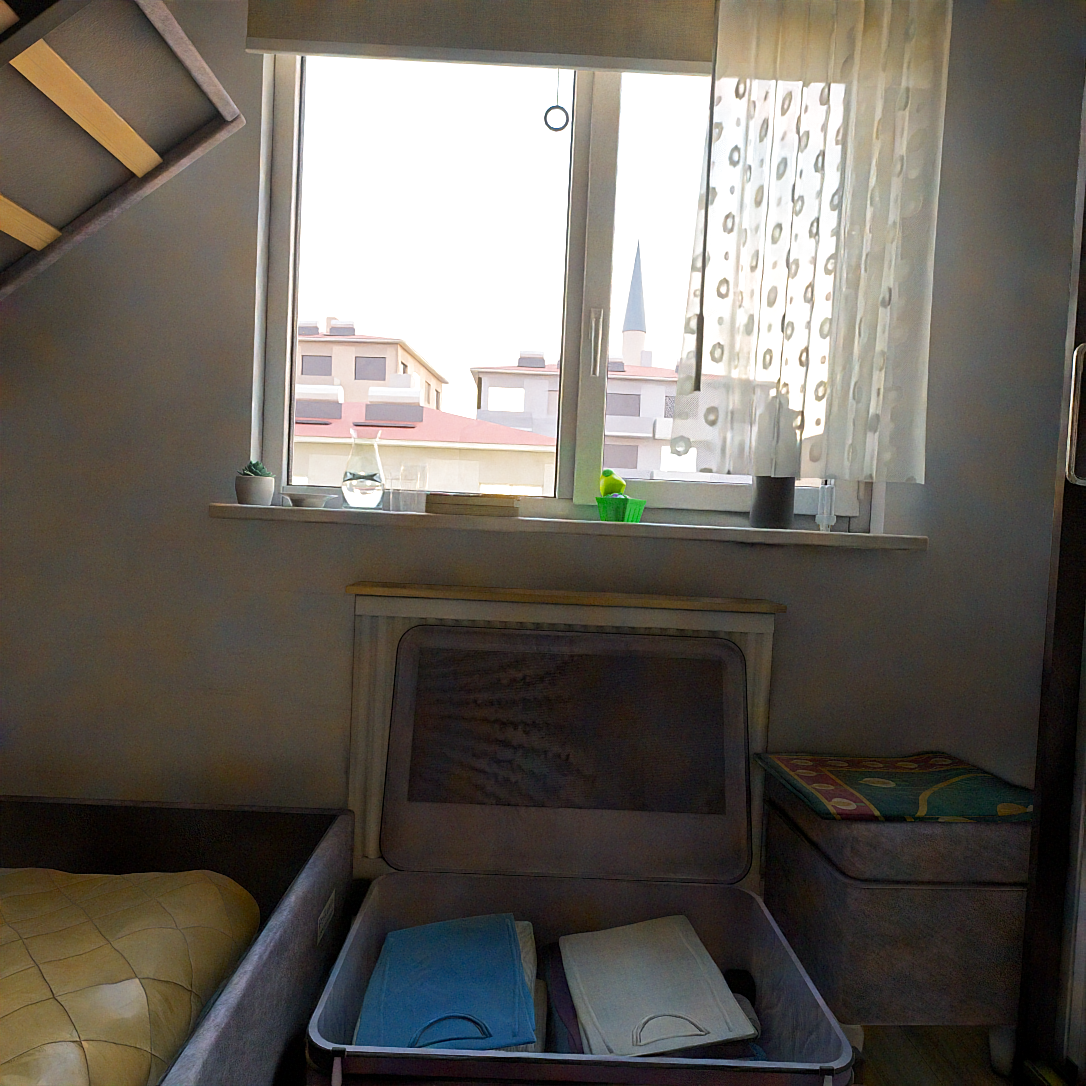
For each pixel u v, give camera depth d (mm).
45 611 1592
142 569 1590
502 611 1494
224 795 1609
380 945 1319
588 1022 1065
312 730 1606
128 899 1176
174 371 1576
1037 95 1573
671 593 1603
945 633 1612
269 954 961
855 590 1607
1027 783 1625
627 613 1496
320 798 1612
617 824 1401
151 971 1005
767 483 1493
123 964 999
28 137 1151
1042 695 1108
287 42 1524
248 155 1562
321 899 1206
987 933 1172
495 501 1458
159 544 1589
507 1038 982
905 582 1607
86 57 1094
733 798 1417
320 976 1222
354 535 1592
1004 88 1572
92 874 1295
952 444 1597
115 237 1565
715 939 1346
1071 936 1083
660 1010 1084
